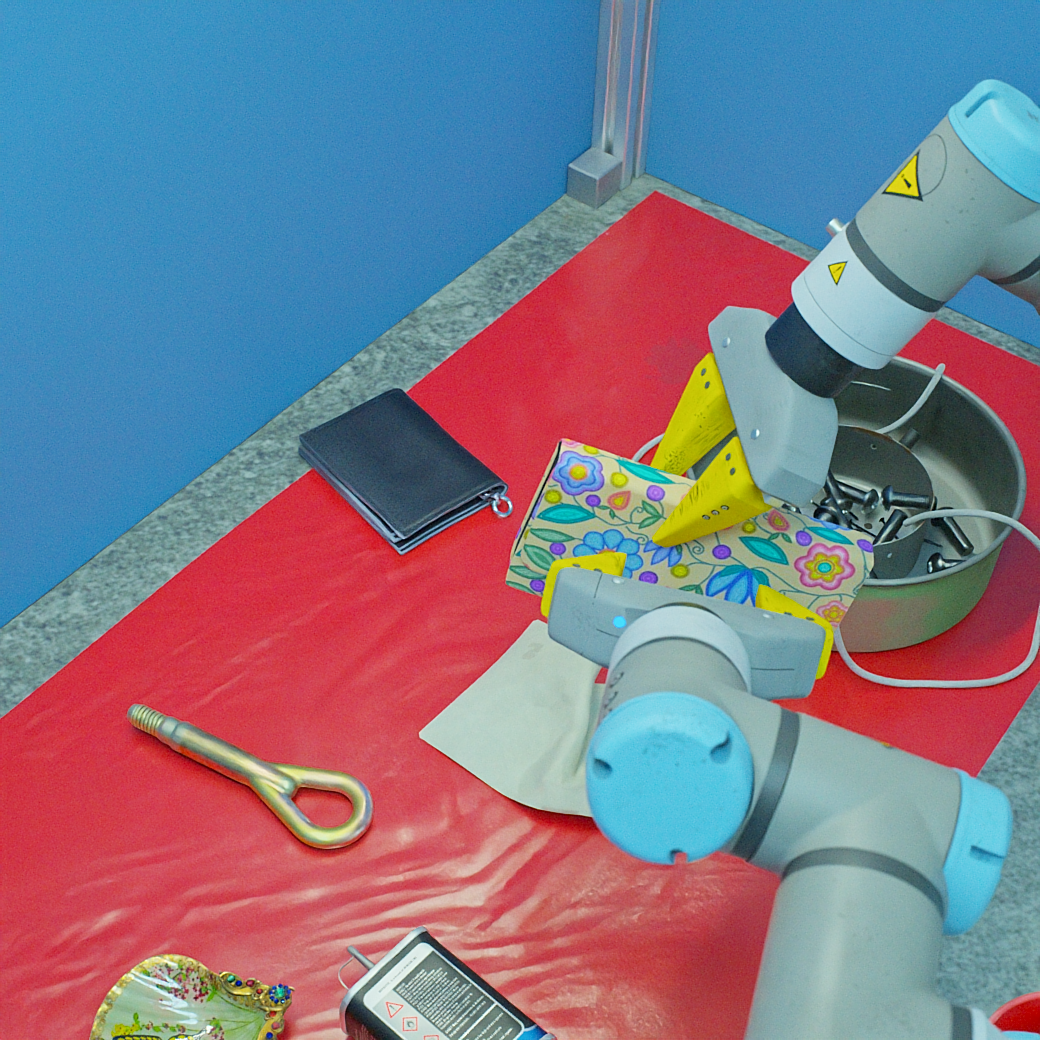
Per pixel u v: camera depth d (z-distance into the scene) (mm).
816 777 651
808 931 616
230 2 1145
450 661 1240
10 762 1170
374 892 1106
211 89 1169
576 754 1160
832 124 1499
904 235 811
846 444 1350
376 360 1469
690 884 1115
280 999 1021
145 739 1186
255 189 1258
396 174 1397
